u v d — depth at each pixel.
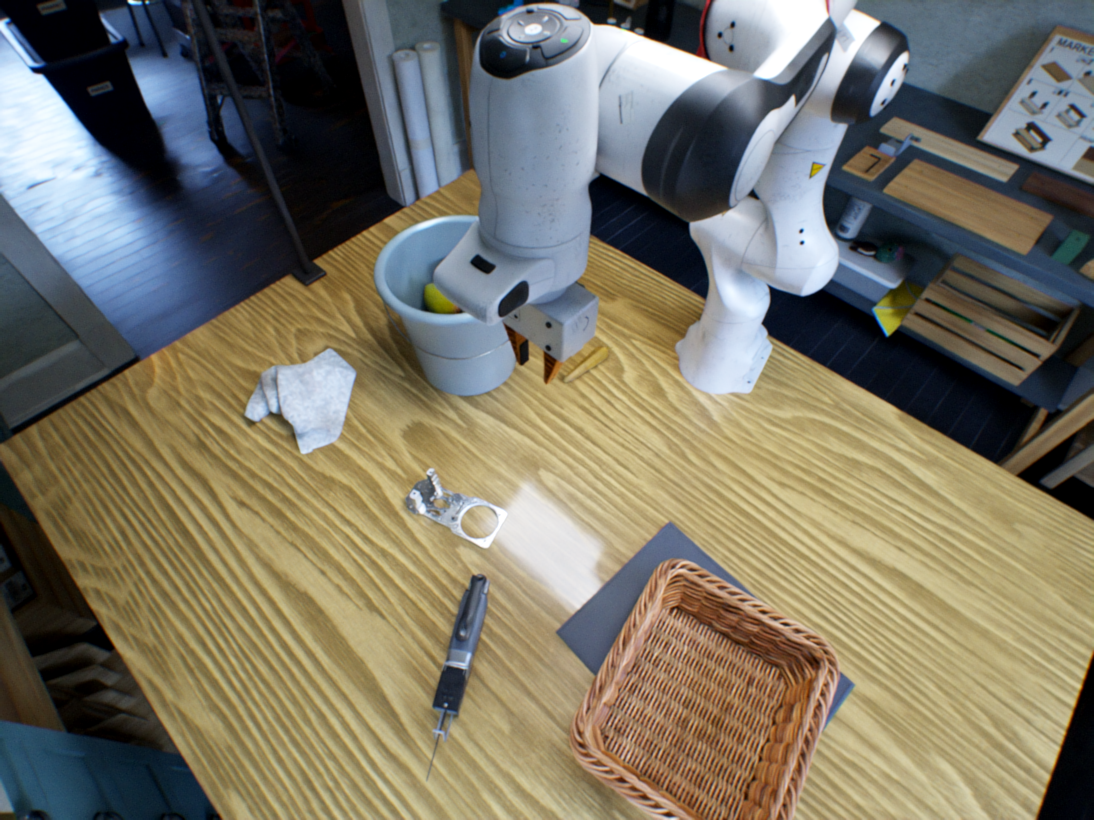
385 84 2.470
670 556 0.993
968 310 1.931
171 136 3.354
